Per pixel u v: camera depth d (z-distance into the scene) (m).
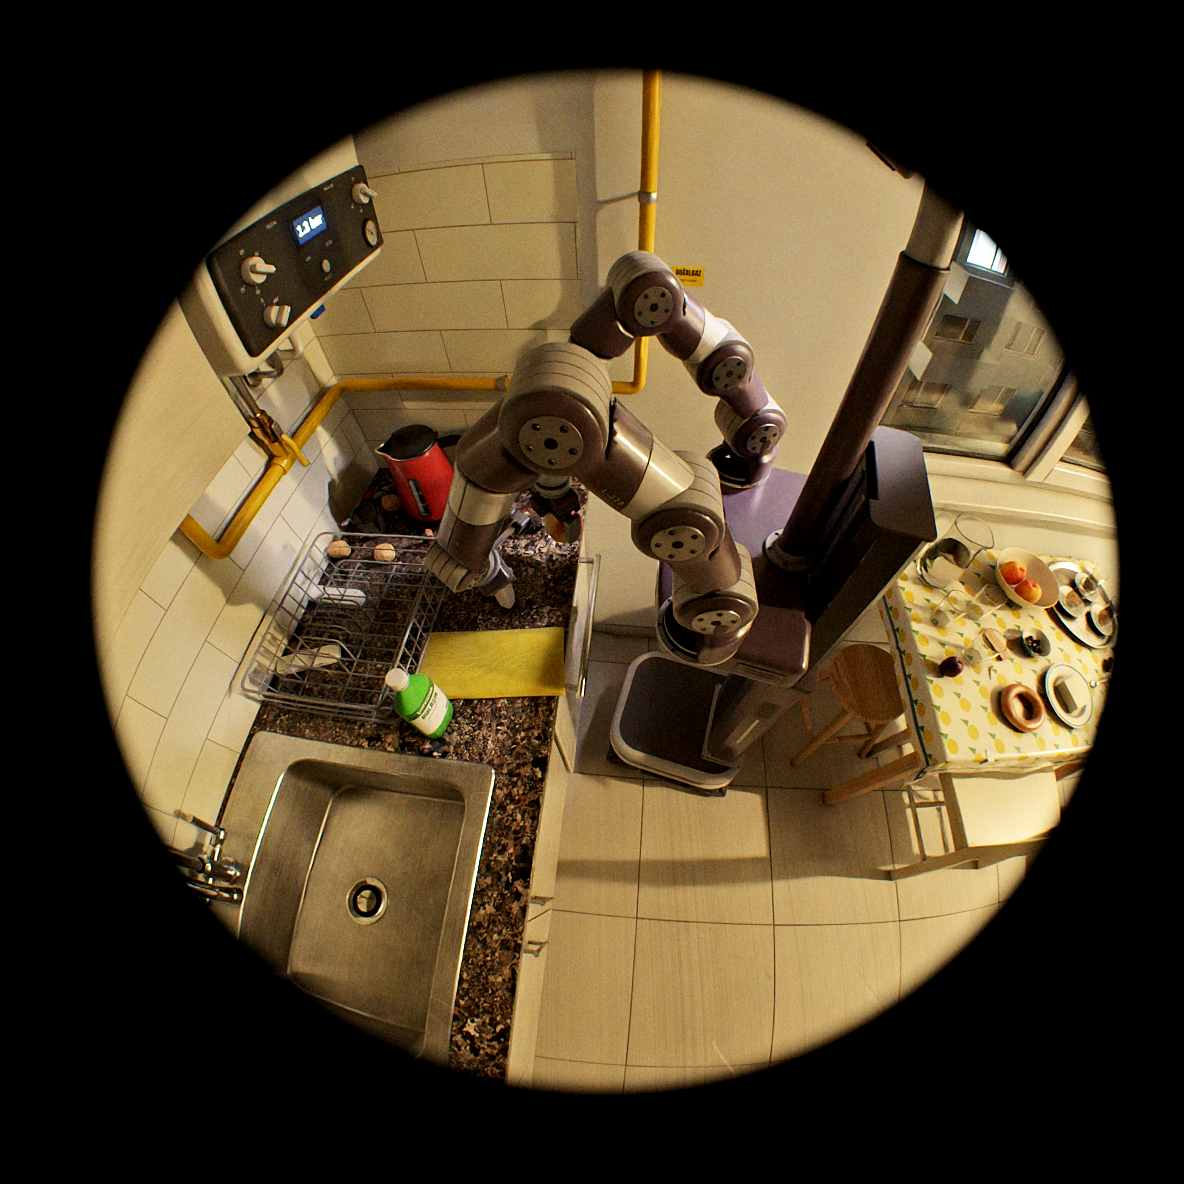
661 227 0.719
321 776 0.854
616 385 0.937
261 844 0.703
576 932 1.338
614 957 1.295
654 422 1.060
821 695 1.784
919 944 1.251
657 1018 1.190
